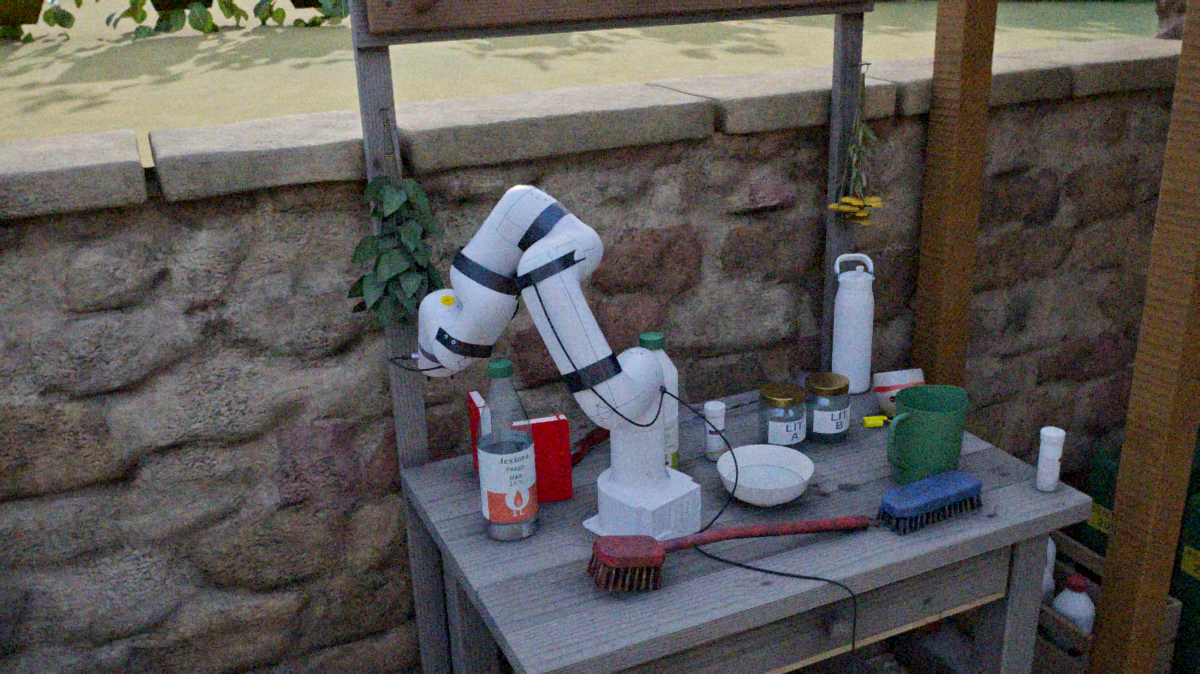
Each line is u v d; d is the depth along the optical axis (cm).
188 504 177.5
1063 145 234.1
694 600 143.2
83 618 174.5
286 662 194.4
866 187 214.6
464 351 154.8
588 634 137.0
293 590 190.0
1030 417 256.9
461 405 193.8
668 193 197.0
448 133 172.3
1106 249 249.5
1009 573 168.1
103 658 178.1
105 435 166.9
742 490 162.2
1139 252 254.6
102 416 166.5
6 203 149.2
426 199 164.7
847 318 200.3
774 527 152.2
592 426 205.8
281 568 186.8
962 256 215.6
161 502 175.2
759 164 204.5
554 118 179.0
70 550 171.6
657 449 154.9
